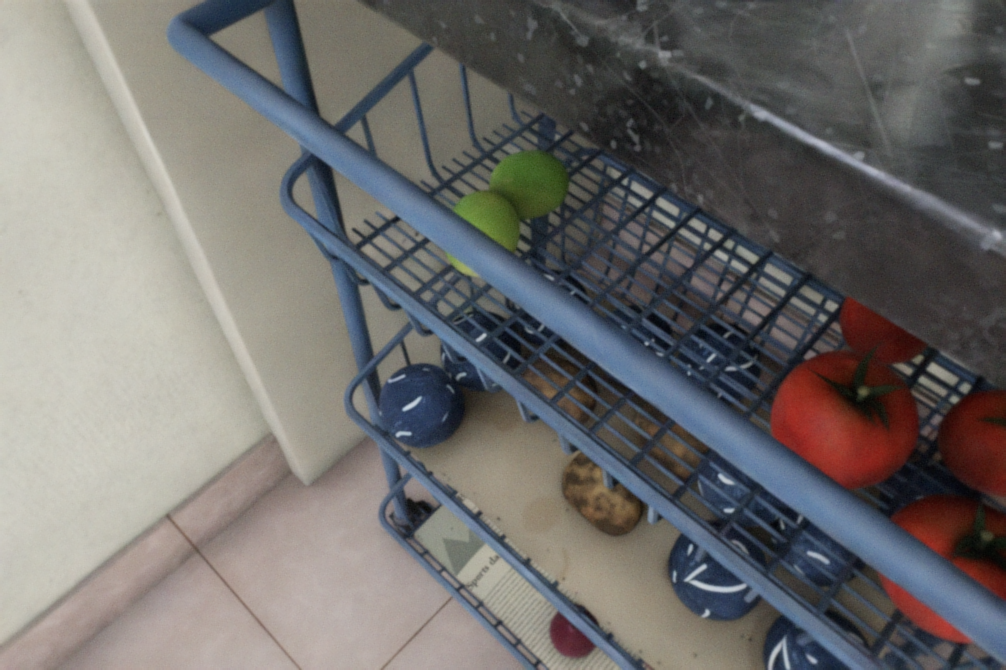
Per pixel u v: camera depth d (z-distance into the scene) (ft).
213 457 2.910
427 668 2.893
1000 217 0.419
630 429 2.235
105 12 1.560
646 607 1.948
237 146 1.993
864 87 0.481
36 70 1.655
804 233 0.497
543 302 0.884
